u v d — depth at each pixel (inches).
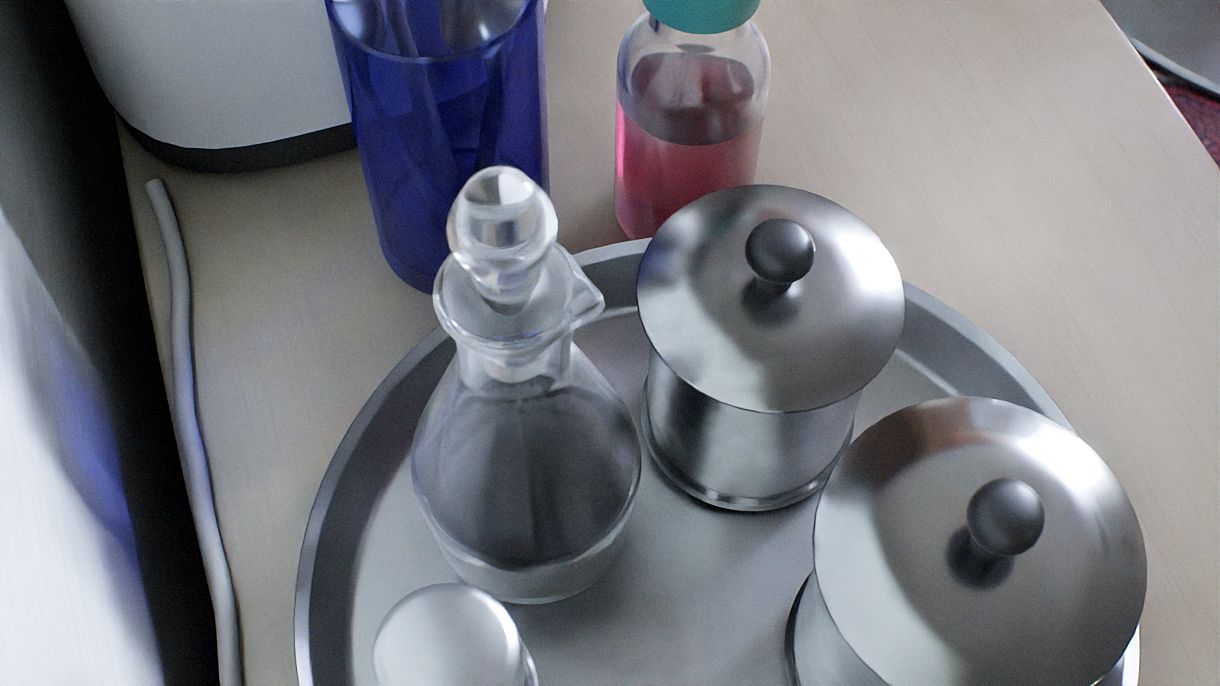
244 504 15.63
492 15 13.49
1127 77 19.19
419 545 15.35
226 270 17.24
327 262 17.32
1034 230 17.75
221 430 16.10
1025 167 18.28
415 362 15.64
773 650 14.80
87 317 16.75
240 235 17.52
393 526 15.46
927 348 16.41
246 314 16.92
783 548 15.40
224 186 17.92
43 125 17.11
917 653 11.37
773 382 13.14
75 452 13.94
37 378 13.17
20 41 16.88
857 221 14.22
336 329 16.82
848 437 15.74
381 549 15.32
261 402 16.30
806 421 13.79
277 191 17.88
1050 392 16.53
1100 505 12.04
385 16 12.88
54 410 13.52
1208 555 15.45
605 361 16.58
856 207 17.87
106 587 13.49
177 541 18.61
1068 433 12.55
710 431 14.19
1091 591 11.57
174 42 15.31
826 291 13.52
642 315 13.62
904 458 12.22
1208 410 16.43
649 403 15.43
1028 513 11.14
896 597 11.54
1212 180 18.27
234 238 17.49
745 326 13.31
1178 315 17.13
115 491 15.42
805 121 18.59
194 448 15.69
